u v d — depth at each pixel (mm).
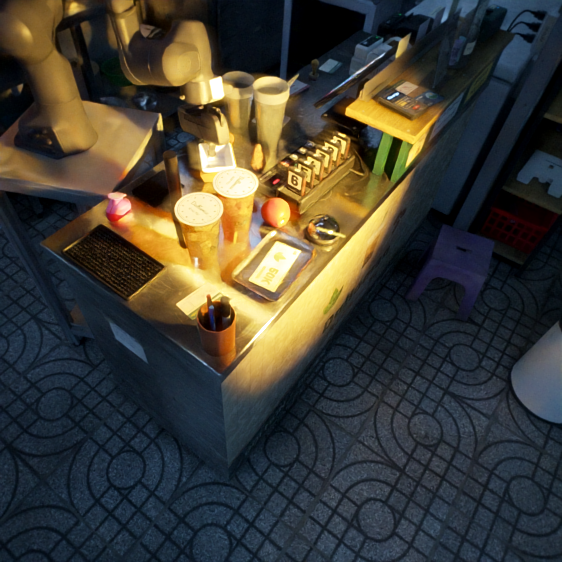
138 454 1667
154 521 1537
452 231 2070
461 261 1961
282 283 1018
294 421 1776
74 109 1197
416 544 1539
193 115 1169
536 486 1677
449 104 1250
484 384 1920
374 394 1864
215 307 881
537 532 1583
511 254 2252
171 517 1547
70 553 1467
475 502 1631
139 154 1312
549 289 2259
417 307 2146
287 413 1794
